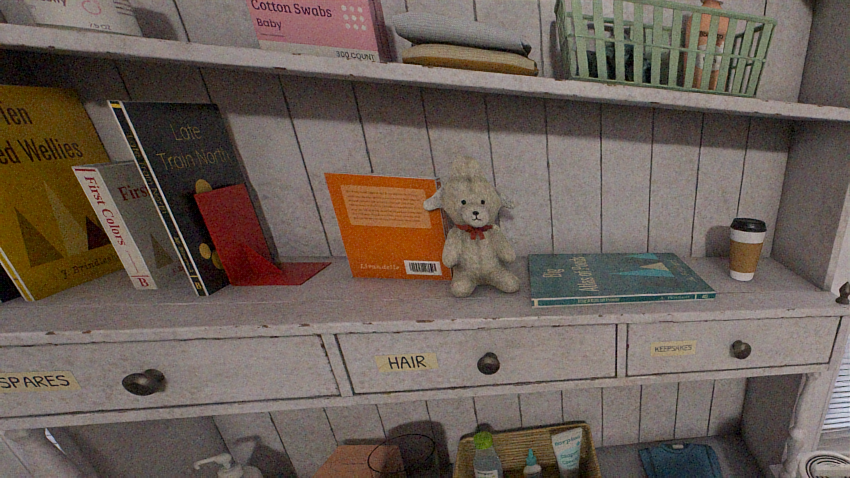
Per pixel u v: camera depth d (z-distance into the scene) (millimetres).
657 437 1162
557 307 647
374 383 608
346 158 718
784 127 865
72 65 596
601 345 666
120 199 556
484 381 647
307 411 899
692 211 899
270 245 748
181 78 627
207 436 847
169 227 549
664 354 701
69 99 596
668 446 1110
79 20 471
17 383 505
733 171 881
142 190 587
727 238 946
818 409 1408
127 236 567
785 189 914
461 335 606
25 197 540
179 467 782
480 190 629
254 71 621
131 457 697
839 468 741
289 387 582
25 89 546
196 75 630
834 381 1360
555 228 849
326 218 750
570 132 779
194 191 580
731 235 795
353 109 690
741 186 901
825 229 787
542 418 1046
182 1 593
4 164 521
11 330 480
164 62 564
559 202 829
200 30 610
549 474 1029
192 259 571
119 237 566
